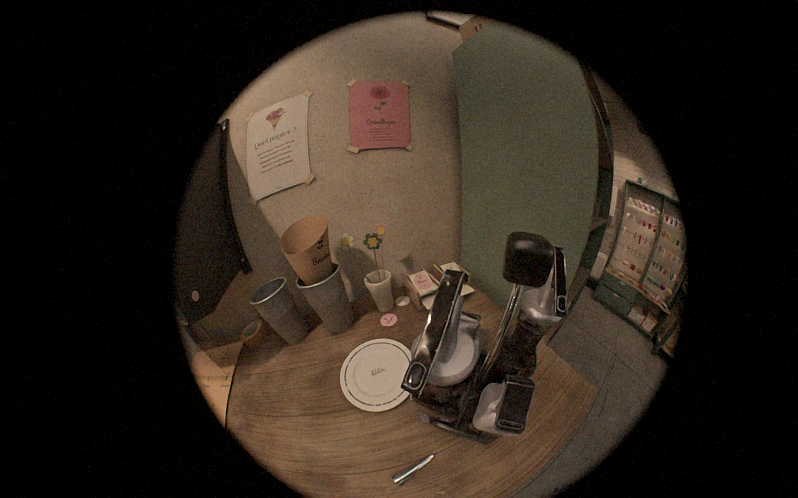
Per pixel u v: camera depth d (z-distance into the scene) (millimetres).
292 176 260
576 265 211
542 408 157
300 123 194
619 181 769
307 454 78
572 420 109
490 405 104
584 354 839
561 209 212
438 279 501
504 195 327
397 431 160
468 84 233
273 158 203
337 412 174
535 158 216
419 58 190
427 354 58
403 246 514
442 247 588
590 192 147
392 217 452
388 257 506
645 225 546
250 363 194
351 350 304
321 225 303
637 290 717
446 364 78
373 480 73
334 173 318
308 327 352
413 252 541
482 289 519
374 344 308
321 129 237
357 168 340
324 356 281
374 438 144
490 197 371
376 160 352
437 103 319
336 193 346
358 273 480
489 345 304
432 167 430
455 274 73
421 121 339
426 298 414
